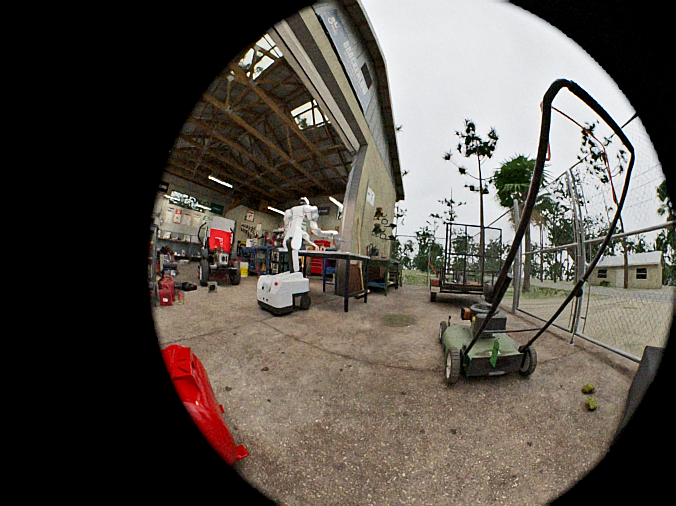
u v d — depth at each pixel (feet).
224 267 4.827
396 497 0.380
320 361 2.541
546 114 0.464
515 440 0.903
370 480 0.552
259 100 4.762
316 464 0.541
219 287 4.244
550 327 4.662
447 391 2.165
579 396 1.035
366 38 3.219
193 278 3.126
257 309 3.947
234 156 10.065
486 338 3.078
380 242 15.431
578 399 0.990
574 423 0.617
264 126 8.185
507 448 0.826
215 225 8.180
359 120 7.371
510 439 0.949
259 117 6.824
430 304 9.373
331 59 2.712
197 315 1.367
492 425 1.284
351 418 1.399
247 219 14.682
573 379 1.526
